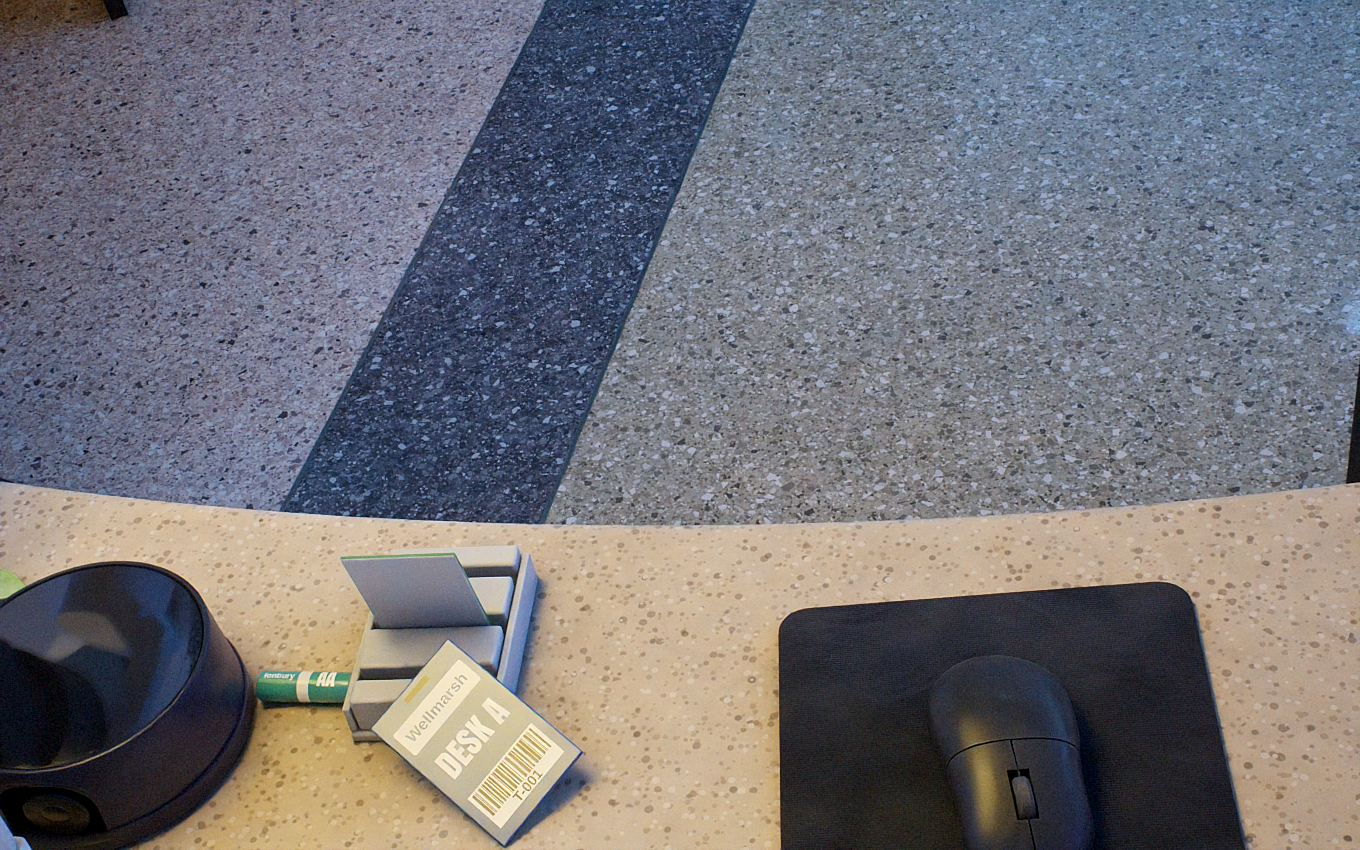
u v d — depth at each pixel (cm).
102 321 251.8
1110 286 227.8
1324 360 214.6
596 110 267.6
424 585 96.4
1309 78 248.3
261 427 233.3
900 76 262.2
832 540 103.3
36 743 94.4
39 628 99.6
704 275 240.3
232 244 259.0
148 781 95.1
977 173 245.7
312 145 271.9
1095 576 99.0
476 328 239.9
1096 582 98.8
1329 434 207.1
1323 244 227.2
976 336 225.4
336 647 103.5
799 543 103.5
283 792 97.5
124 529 112.1
